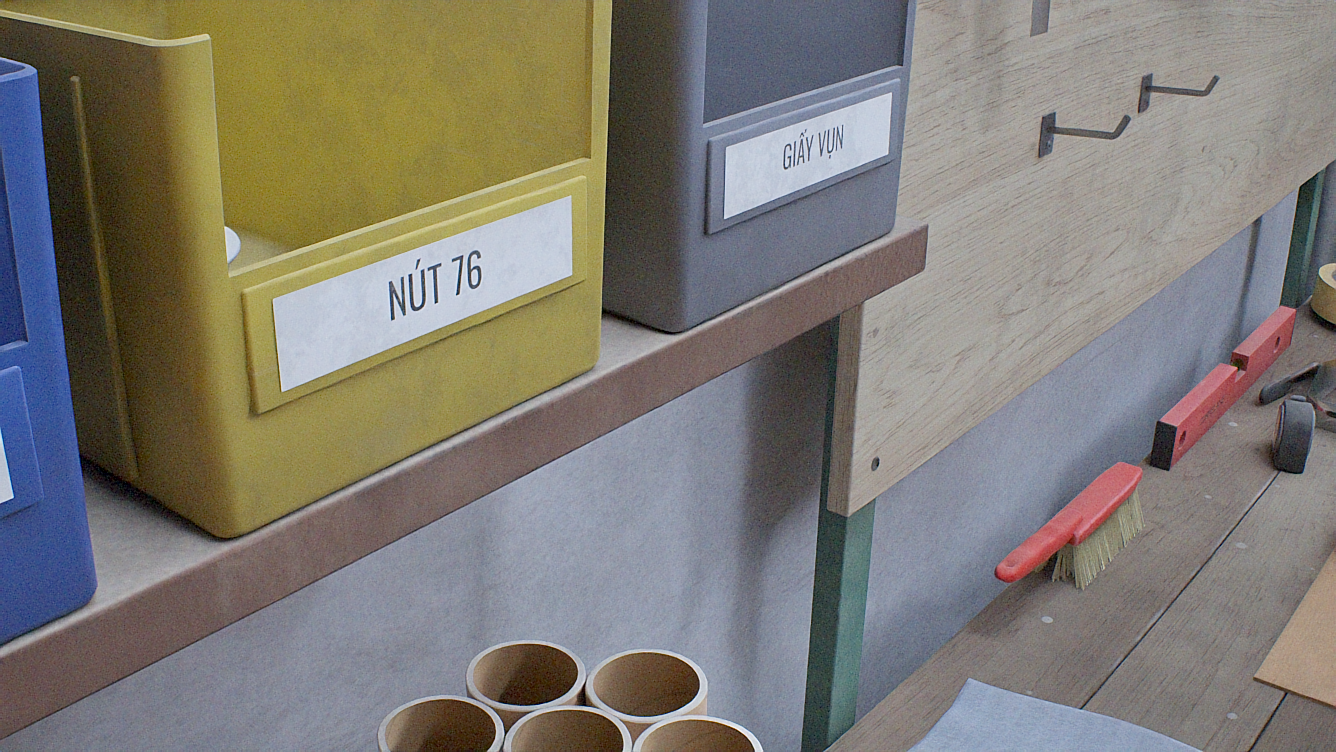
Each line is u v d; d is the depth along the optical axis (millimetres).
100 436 370
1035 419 1438
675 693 688
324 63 489
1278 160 1597
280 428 348
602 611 930
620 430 894
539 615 879
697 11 428
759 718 1142
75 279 350
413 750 651
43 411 294
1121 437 1679
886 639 1294
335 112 493
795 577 1124
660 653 683
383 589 765
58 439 299
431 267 371
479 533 815
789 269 512
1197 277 1762
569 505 873
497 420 413
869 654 1274
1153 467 1495
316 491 363
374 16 466
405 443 385
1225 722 1092
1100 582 1287
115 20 526
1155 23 1175
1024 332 1113
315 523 365
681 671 681
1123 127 1007
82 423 375
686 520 979
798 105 487
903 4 529
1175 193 1323
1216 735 1077
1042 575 1299
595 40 400
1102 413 1600
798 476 1084
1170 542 1352
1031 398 1414
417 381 382
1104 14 1084
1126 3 1114
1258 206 1573
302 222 522
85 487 371
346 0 473
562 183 405
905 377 970
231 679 695
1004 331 1082
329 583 732
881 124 532
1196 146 1340
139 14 534
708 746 640
